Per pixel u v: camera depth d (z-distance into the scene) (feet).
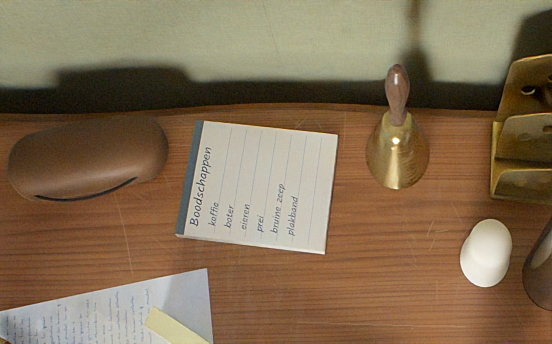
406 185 1.784
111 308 1.701
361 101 2.035
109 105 2.018
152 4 1.569
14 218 1.750
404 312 1.720
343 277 1.737
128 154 1.661
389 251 1.756
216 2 1.572
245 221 1.738
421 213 1.782
